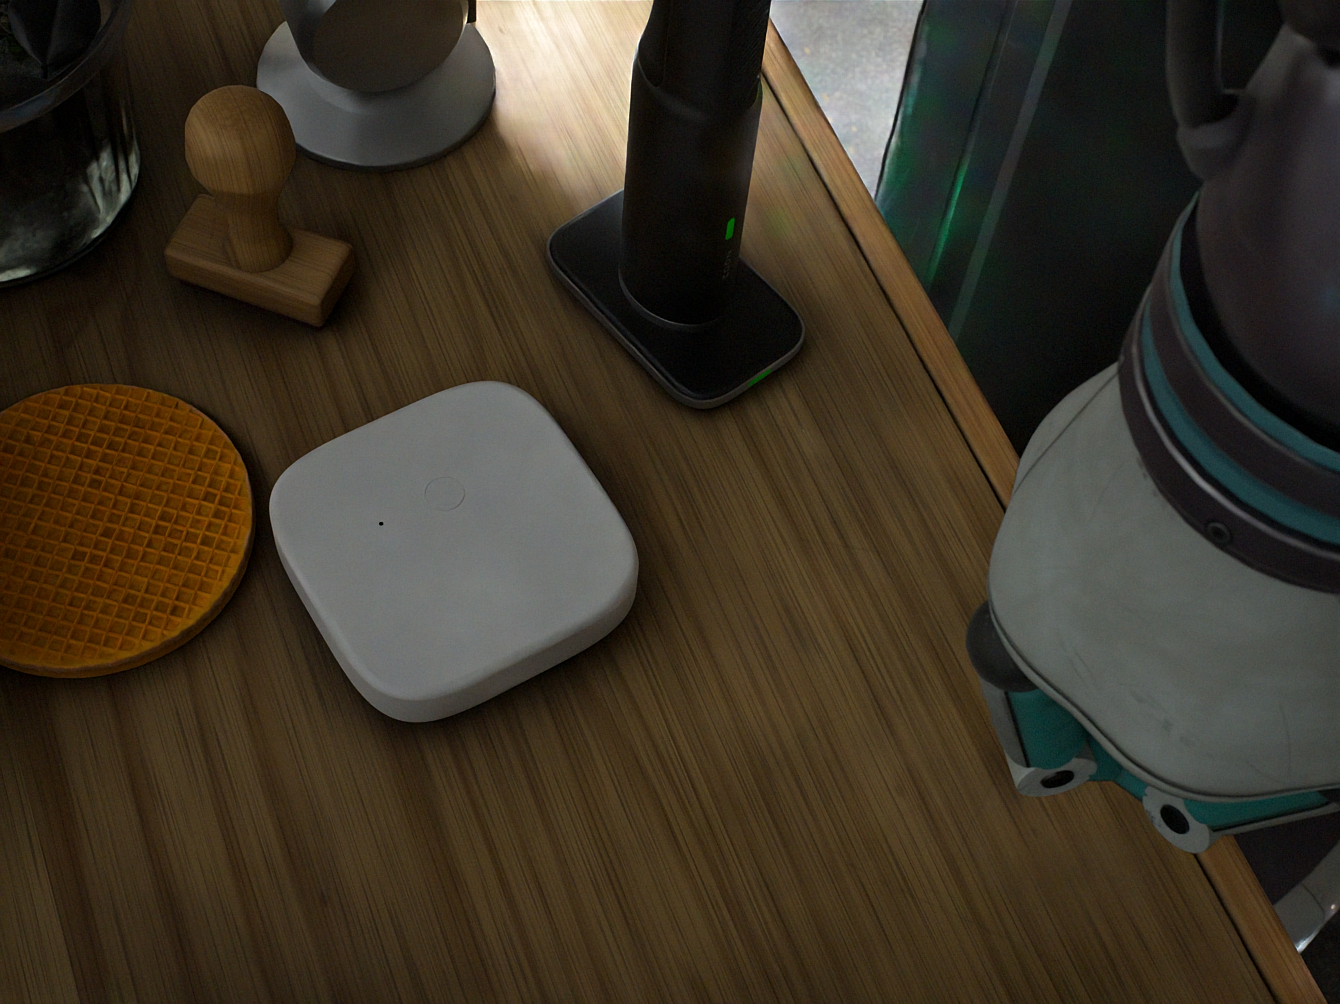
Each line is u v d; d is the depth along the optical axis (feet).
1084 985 1.423
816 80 5.167
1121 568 0.897
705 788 1.480
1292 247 0.704
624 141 1.806
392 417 1.552
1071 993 1.419
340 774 1.463
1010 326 3.193
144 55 1.816
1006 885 1.458
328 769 1.464
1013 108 2.783
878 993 1.408
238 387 1.634
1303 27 0.641
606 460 1.625
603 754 1.488
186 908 1.401
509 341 1.680
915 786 1.494
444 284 1.706
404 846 1.438
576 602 1.479
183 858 1.420
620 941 1.413
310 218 1.732
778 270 1.742
